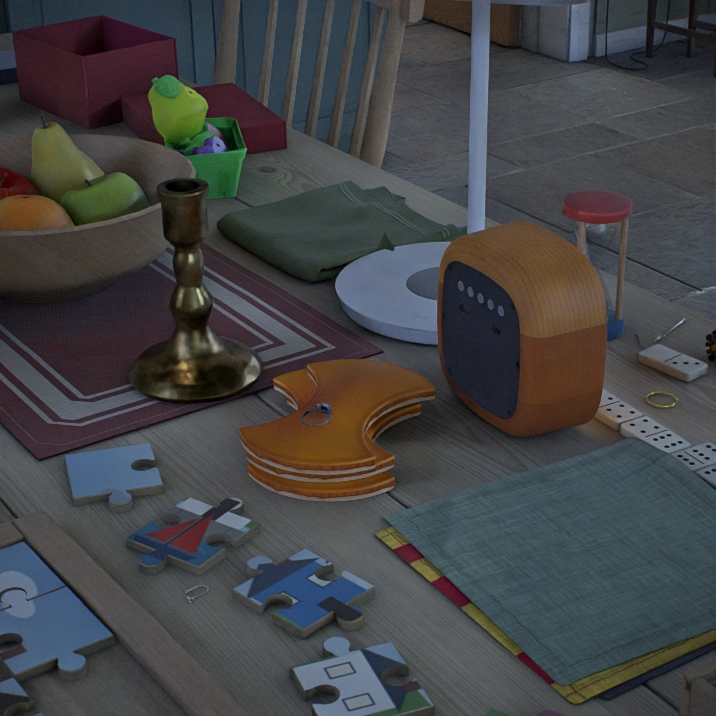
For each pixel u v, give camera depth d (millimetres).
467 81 4610
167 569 870
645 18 4917
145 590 851
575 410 971
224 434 1016
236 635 811
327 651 787
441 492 942
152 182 1306
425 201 1425
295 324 1170
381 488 939
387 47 1758
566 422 978
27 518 898
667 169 3826
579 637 798
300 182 1481
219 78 2055
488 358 984
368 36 3777
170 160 1288
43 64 1691
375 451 951
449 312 1016
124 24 1758
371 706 745
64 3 3291
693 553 868
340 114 1908
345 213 1363
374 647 789
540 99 4418
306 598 830
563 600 829
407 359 1115
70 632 797
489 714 738
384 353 1125
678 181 3741
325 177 1494
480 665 784
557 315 933
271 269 1278
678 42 4998
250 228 1324
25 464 983
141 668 778
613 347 1128
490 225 1365
